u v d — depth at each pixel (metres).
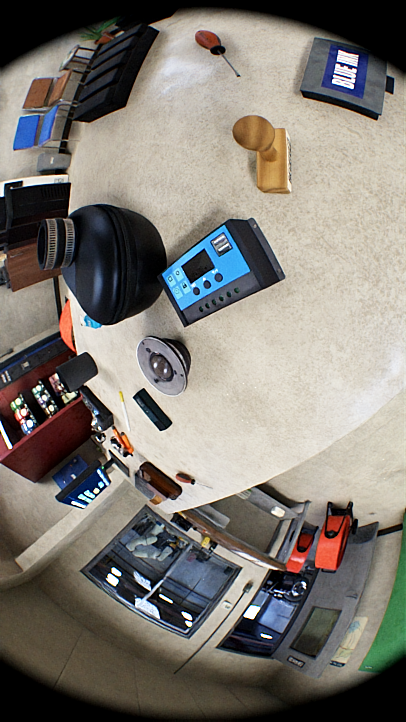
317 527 1.909
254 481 0.370
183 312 0.227
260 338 0.220
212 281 0.183
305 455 0.260
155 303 0.285
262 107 0.077
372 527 1.313
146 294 0.238
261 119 0.056
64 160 1.227
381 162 0.059
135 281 0.208
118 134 0.153
